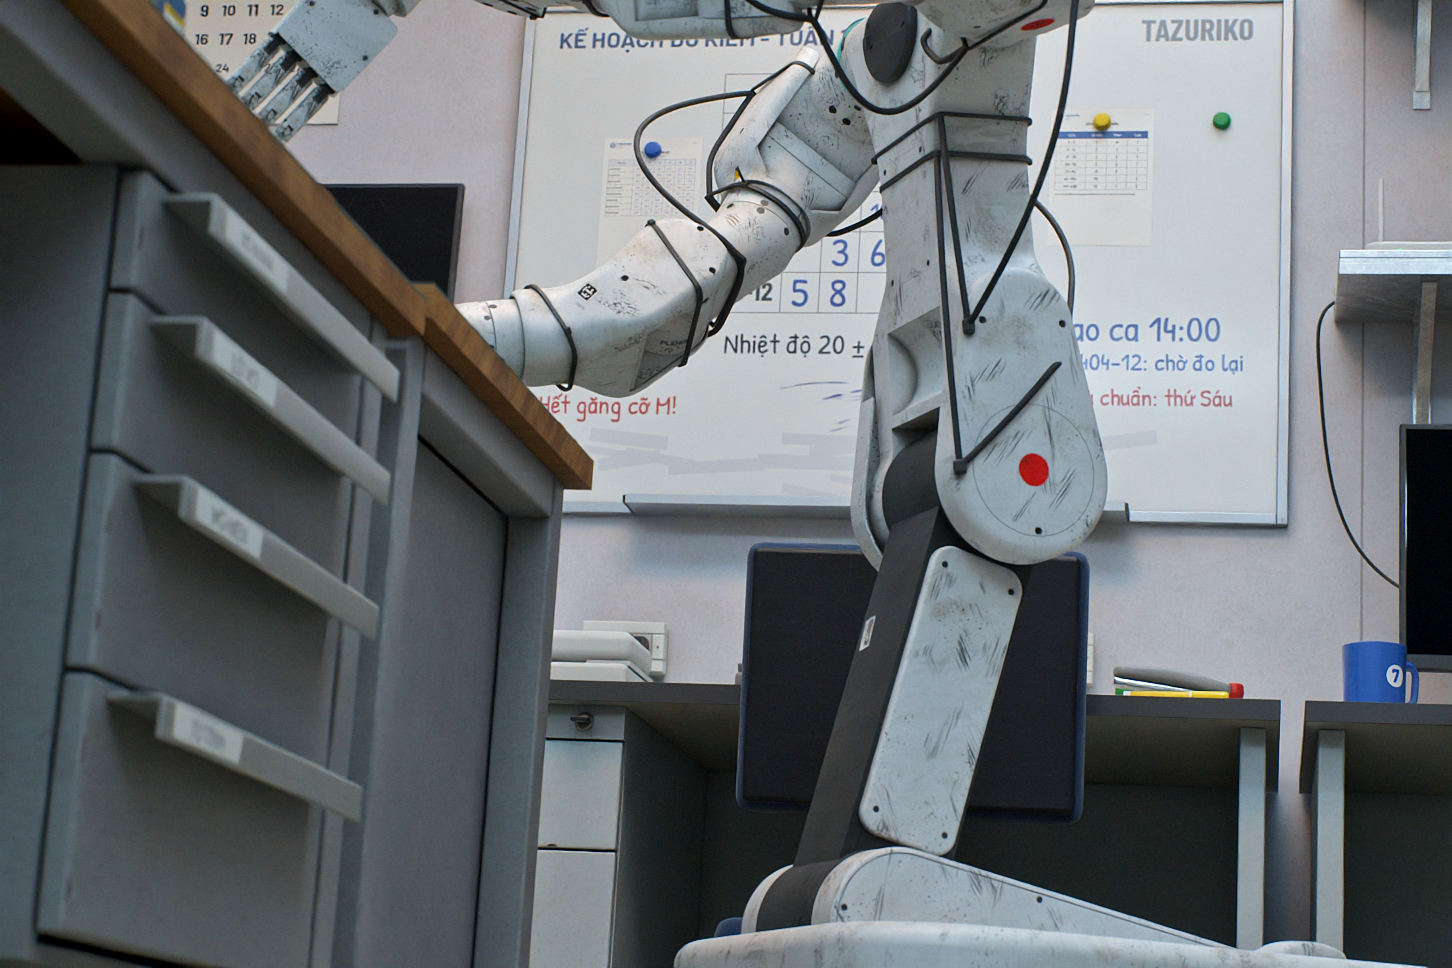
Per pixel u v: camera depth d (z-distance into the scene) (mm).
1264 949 2575
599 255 4360
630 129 4402
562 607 4248
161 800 1692
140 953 1686
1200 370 4159
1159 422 4151
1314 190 4208
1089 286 4218
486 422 2379
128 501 1637
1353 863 3923
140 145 1642
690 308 2782
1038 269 2677
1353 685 3484
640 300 2732
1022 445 2589
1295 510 4099
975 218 2680
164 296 1686
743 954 2504
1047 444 2599
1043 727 3373
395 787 2289
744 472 4238
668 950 3850
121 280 1643
